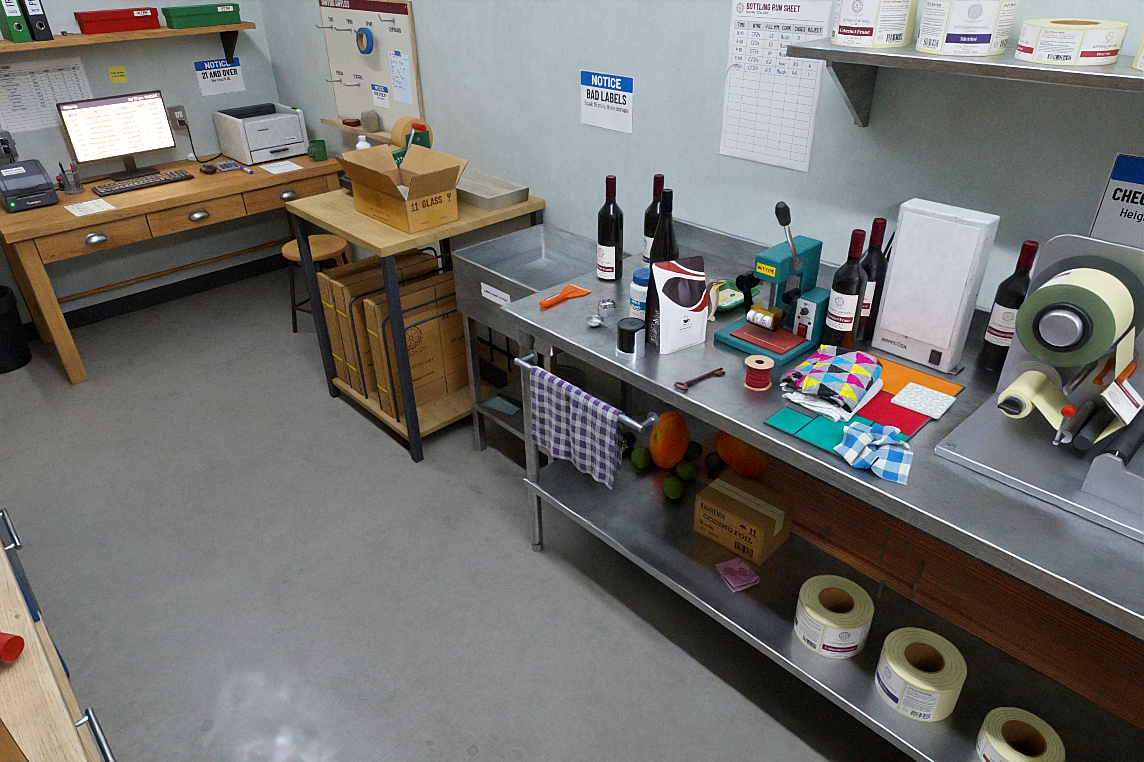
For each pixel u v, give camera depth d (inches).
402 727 78.24
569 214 112.85
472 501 109.20
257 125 155.06
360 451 120.38
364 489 112.08
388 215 105.34
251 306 168.82
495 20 109.32
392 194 102.21
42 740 40.40
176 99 158.30
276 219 182.28
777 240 87.58
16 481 115.48
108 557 100.78
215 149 167.10
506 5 106.51
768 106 82.10
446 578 96.23
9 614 48.06
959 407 63.49
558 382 75.31
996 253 70.41
